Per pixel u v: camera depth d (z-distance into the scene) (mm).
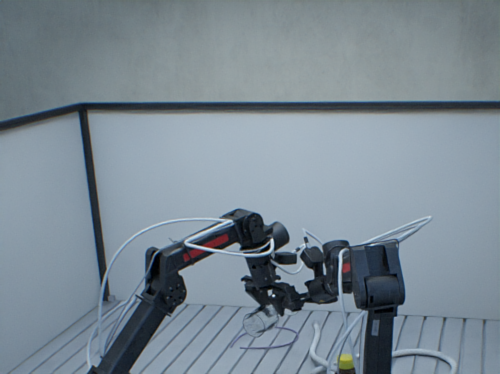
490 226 2325
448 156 2275
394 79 2346
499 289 2391
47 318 2342
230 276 2566
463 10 2234
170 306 1771
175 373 2128
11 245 2138
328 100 2411
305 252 1840
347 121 2299
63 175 2380
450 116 2233
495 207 2301
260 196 2442
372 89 2370
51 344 2339
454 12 2241
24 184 2181
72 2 2469
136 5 2430
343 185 2373
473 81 2299
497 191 2283
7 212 2111
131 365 1746
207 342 2322
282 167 2392
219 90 2473
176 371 2139
